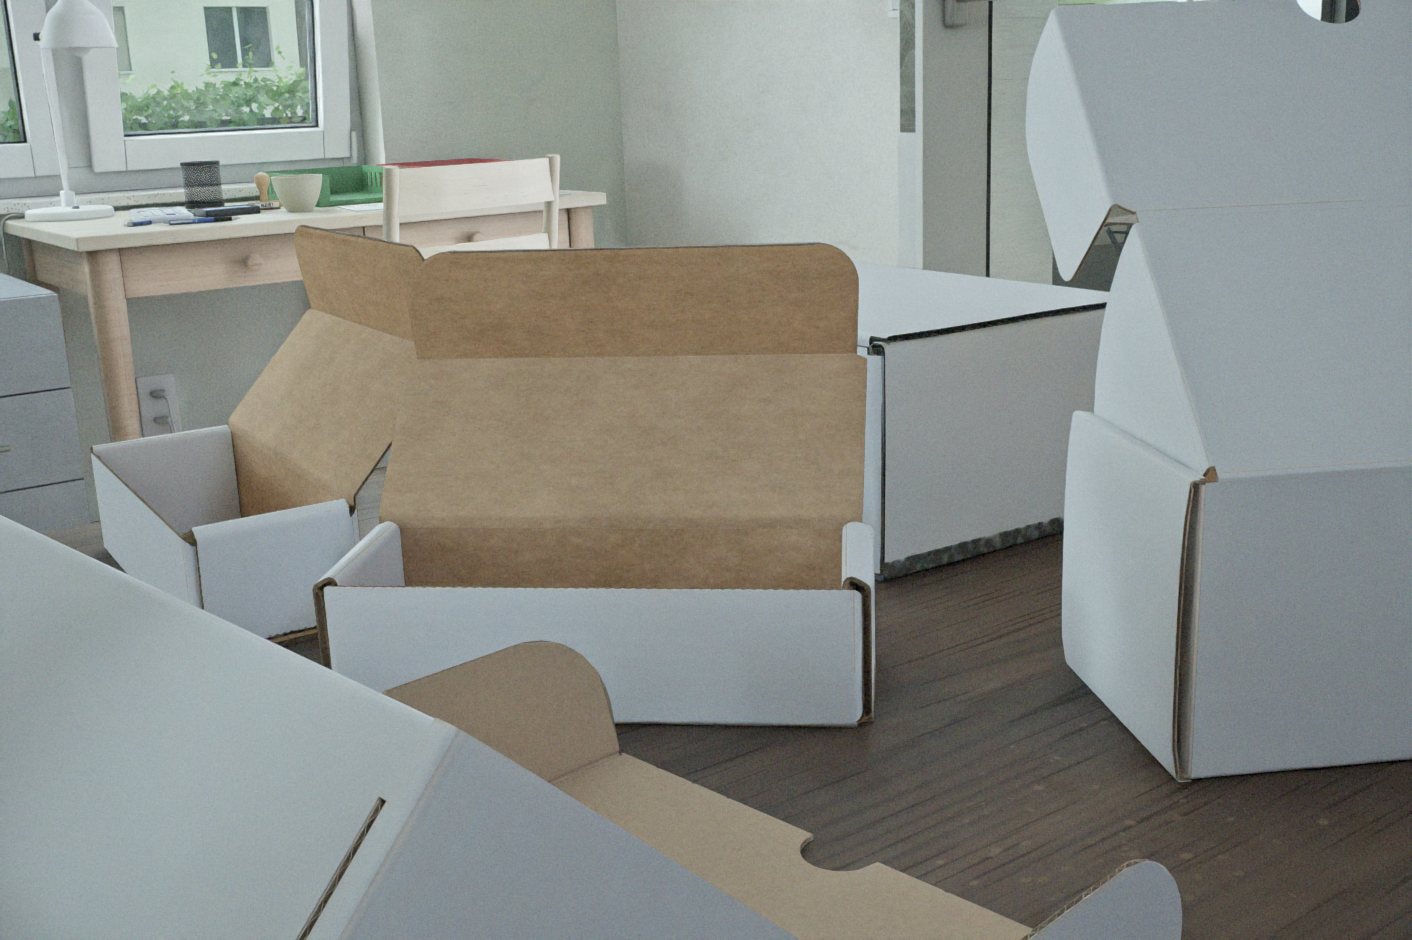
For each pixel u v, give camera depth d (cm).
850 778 46.4
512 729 45.3
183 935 19.1
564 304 58.7
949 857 41.5
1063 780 45.8
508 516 56.6
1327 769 45.8
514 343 59.6
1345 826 42.4
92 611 24.8
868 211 322.8
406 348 64.7
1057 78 51.8
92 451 72.2
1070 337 67.5
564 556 56.7
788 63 335.6
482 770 18.6
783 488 55.8
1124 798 44.5
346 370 68.0
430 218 299.9
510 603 50.2
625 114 392.0
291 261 288.0
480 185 271.7
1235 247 47.2
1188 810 43.6
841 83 322.6
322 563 59.8
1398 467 43.6
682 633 49.7
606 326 58.8
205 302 337.9
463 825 18.5
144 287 272.6
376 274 65.6
